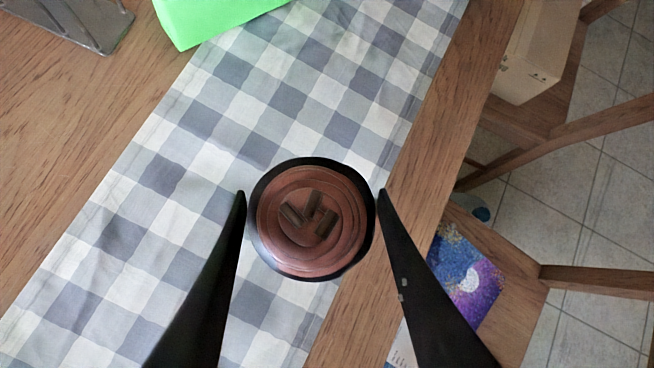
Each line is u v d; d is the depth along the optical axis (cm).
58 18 33.1
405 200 36.0
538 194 127.5
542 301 68.6
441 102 39.5
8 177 29.6
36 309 27.8
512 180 126.8
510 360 64.7
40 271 28.5
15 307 27.6
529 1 69.8
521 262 69.6
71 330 28.0
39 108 31.3
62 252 29.1
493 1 44.4
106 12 34.1
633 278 54.0
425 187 36.8
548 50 67.9
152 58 34.3
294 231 15.1
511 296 67.6
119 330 28.6
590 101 142.1
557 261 122.8
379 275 33.7
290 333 31.0
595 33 151.3
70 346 27.7
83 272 29.0
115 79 33.2
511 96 75.8
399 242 13.6
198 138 33.3
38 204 29.6
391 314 33.1
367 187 17.4
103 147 31.6
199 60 35.1
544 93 80.4
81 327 28.1
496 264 68.5
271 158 34.2
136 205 31.0
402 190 36.2
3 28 32.3
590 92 143.2
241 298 30.9
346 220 15.7
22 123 30.8
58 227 29.5
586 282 60.1
